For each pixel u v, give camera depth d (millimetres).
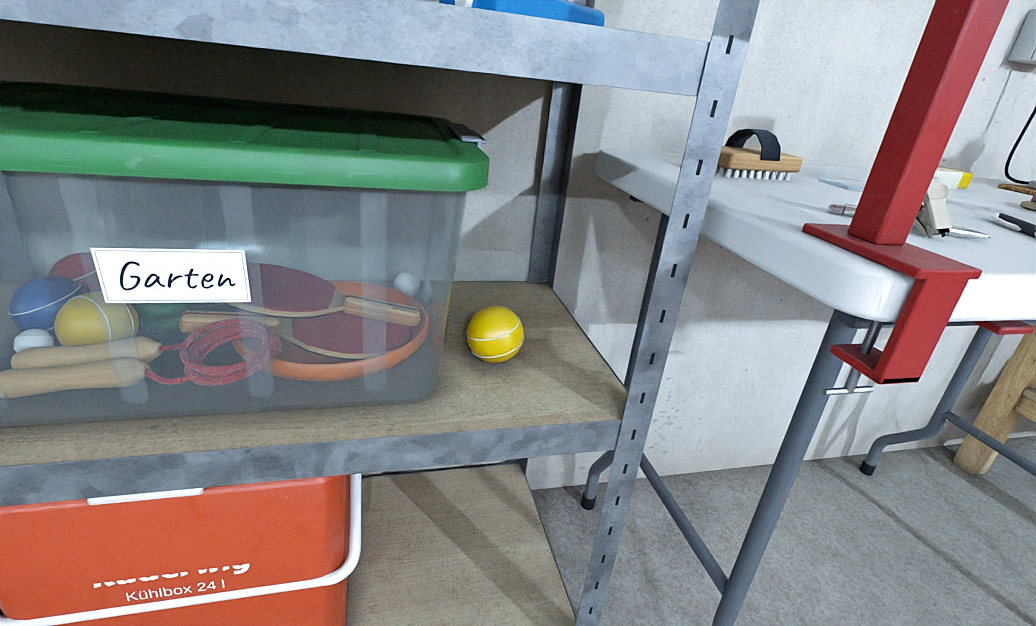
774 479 589
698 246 1000
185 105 587
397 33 363
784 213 516
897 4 891
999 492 1334
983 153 1078
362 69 732
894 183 386
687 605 947
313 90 727
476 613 787
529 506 991
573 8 510
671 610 935
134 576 567
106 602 573
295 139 474
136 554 555
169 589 586
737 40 424
